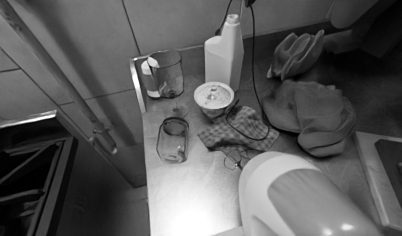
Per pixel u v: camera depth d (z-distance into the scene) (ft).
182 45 1.902
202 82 1.874
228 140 1.253
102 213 1.755
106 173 2.050
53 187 1.271
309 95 1.268
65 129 1.512
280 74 1.757
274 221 0.533
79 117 2.271
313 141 1.176
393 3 1.406
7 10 1.247
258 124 1.380
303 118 1.205
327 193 0.478
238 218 1.011
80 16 1.495
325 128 1.109
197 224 1.008
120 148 2.957
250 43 1.869
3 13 1.246
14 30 1.336
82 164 1.619
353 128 1.234
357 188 1.067
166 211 1.067
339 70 1.828
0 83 1.742
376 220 0.957
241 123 1.269
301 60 1.613
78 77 1.878
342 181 1.100
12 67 1.662
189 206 1.076
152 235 0.989
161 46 1.854
